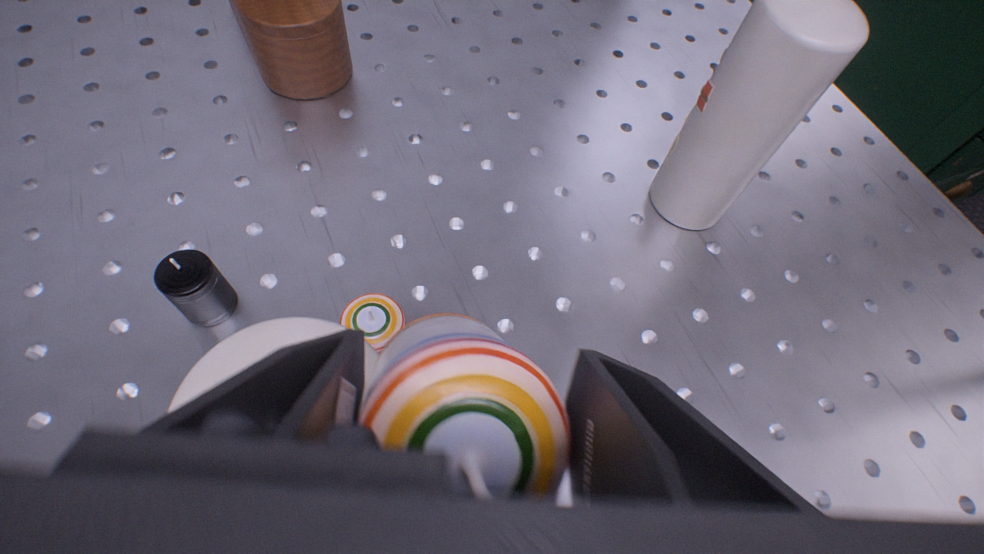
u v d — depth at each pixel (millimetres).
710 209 423
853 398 389
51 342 339
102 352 340
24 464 302
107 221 400
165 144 429
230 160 429
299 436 57
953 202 1516
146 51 479
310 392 65
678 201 428
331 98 477
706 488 80
